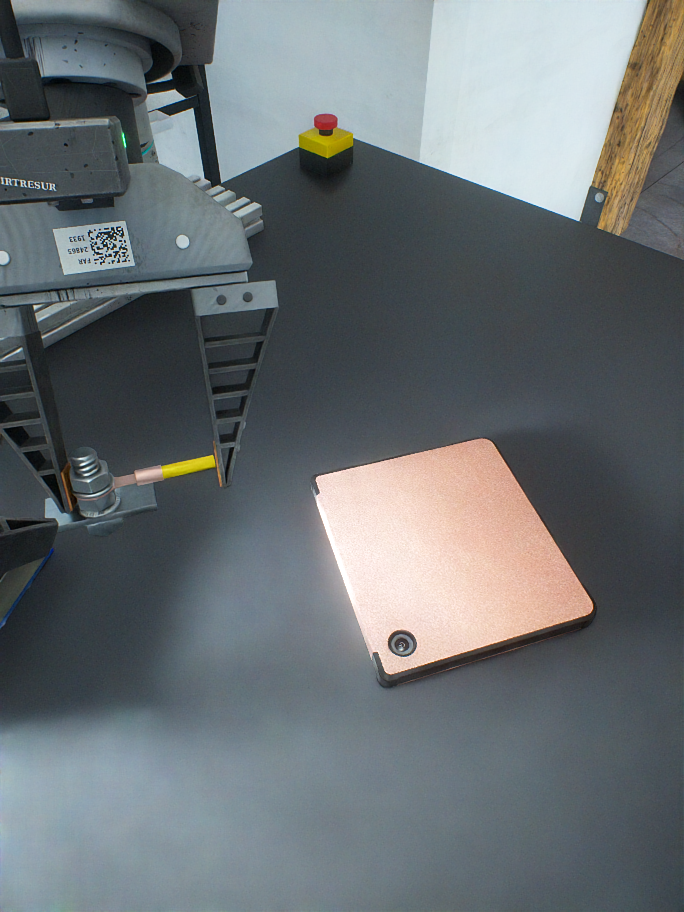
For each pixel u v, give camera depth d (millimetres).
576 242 975
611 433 713
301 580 589
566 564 580
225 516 636
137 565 598
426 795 471
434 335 825
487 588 563
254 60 1857
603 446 700
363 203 1051
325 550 610
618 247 967
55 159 205
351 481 642
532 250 960
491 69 1666
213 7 254
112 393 751
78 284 276
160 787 474
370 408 737
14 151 201
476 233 991
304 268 925
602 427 719
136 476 319
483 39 1578
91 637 551
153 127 1818
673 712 512
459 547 591
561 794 472
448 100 1604
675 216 2843
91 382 763
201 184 1005
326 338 820
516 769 483
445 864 443
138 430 712
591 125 2258
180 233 278
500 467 655
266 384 762
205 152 2080
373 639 531
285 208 1038
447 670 534
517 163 2020
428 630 537
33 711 509
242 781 477
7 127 199
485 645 529
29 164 204
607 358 797
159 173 271
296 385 762
